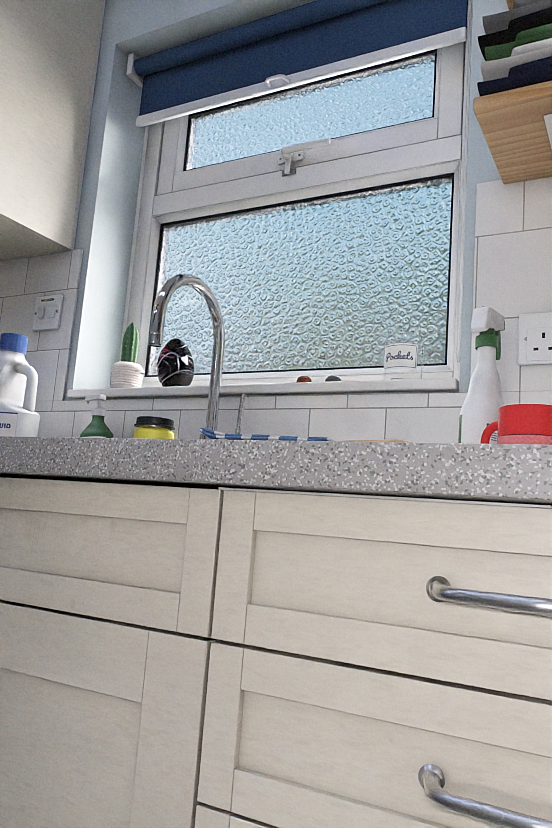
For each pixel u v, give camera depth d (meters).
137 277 1.765
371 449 0.558
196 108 1.663
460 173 1.392
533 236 1.138
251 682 0.618
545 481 0.491
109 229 1.711
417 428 1.177
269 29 1.567
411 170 1.447
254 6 1.572
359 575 0.595
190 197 1.726
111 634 0.701
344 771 0.572
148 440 0.670
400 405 1.199
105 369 1.695
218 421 1.376
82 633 0.720
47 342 1.653
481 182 1.207
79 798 0.695
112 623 0.704
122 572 0.718
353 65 1.465
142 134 1.826
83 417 1.554
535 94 0.937
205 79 1.676
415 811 0.540
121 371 1.536
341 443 0.572
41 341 1.664
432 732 0.544
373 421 1.218
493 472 0.509
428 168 1.431
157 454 0.662
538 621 0.521
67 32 1.659
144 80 1.778
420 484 0.534
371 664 0.569
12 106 1.514
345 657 0.580
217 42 1.630
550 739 0.497
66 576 0.746
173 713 0.650
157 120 1.723
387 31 1.449
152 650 0.674
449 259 1.391
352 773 0.568
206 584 0.657
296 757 0.594
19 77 1.531
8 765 0.747
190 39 1.698
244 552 0.644
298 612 0.608
